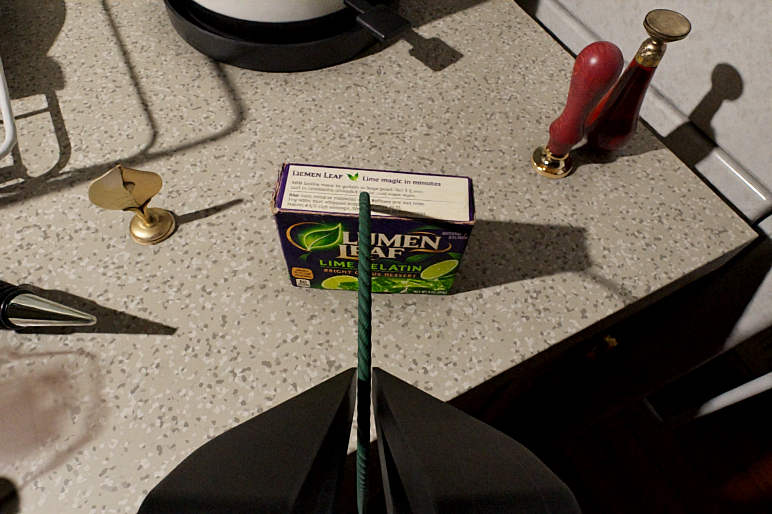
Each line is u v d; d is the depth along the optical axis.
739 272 0.384
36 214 0.292
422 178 0.228
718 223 0.315
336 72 0.368
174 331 0.260
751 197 0.353
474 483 0.072
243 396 0.245
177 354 0.254
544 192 0.320
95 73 0.355
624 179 0.330
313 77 0.364
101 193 0.254
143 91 0.348
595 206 0.317
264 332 0.262
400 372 0.255
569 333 0.271
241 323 0.264
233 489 0.069
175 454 0.230
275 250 0.288
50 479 0.222
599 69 0.257
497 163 0.331
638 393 0.554
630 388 0.560
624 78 0.297
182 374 0.249
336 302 0.273
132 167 0.314
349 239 0.230
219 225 0.295
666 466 1.106
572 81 0.274
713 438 1.143
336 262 0.250
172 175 0.312
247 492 0.068
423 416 0.100
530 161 0.333
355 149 0.331
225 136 0.331
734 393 0.485
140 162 0.316
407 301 0.276
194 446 0.232
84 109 0.337
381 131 0.340
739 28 0.318
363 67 0.373
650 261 0.298
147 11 0.393
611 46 0.256
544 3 0.456
